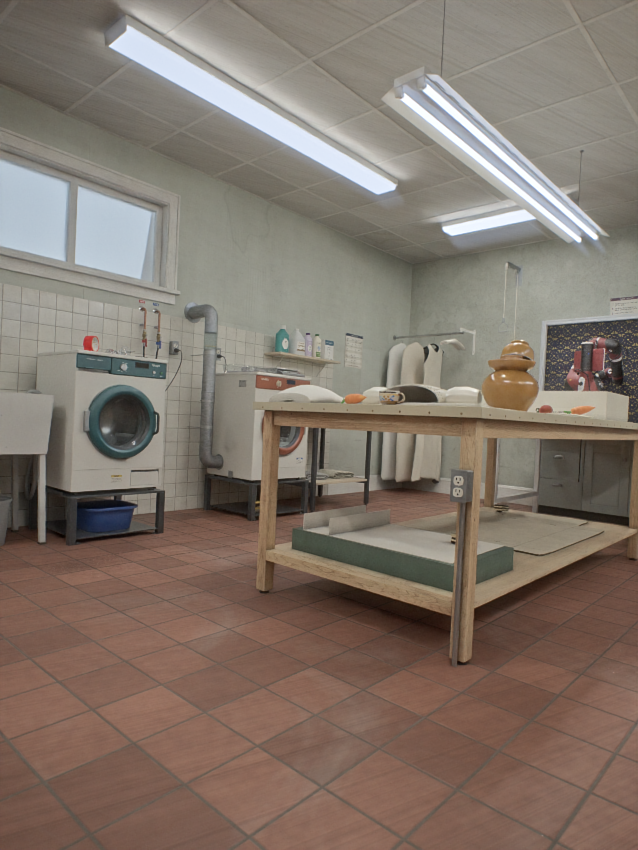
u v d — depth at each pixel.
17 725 1.400
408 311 6.896
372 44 2.930
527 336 5.937
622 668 1.912
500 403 2.402
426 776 1.275
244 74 3.240
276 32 2.873
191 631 2.055
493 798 1.211
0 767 1.235
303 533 2.517
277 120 3.583
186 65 3.071
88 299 3.946
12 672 1.675
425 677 1.774
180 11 2.756
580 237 4.154
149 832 1.066
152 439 3.632
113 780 1.210
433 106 2.533
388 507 5.265
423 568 2.100
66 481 3.297
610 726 1.531
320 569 2.294
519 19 2.700
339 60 3.073
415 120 2.626
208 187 4.644
